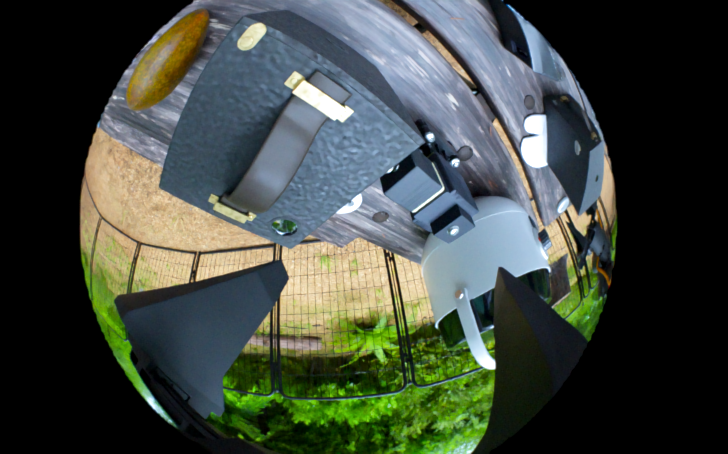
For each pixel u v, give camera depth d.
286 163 0.085
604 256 0.193
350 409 3.049
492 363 0.185
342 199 0.124
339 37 0.149
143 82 0.074
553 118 0.170
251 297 0.088
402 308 1.288
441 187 0.148
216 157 0.096
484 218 0.243
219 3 0.087
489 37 0.132
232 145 0.093
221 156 0.096
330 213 0.131
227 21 0.113
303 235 0.144
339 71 0.075
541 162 0.248
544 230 0.217
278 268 0.102
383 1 0.571
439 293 0.262
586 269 0.913
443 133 0.227
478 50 0.148
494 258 0.217
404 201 0.156
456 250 0.251
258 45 0.062
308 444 3.208
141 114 0.152
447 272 0.254
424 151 0.187
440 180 0.153
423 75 0.177
